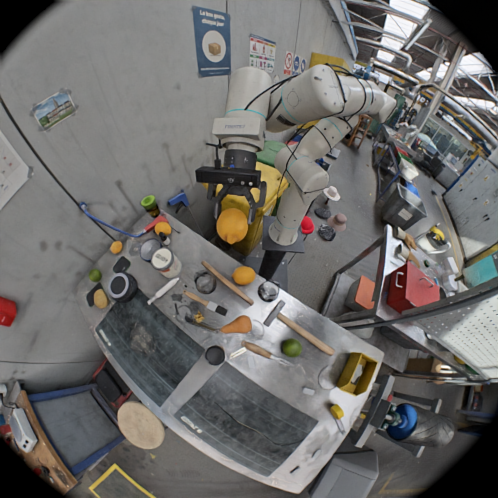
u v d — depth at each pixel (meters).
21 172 0.211
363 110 0.247
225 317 0.575
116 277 0.560
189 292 0.613
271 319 0.550
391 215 1.794
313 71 0.151
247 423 0.355
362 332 0.987
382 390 0.476
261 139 0.285
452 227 2.136
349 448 0.377
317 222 1.975
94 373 0.881
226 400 0.404
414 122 2.985
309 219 1.828
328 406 0.374
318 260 1.687
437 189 3.124
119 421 0.437
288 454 0.271
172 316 0.568
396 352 0.976
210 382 0.438
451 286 0.512
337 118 0.369
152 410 0.361
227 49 0.540
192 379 0.446
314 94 0.175
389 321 0.495
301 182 0.455
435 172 3.495
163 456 0.602
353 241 1.827
